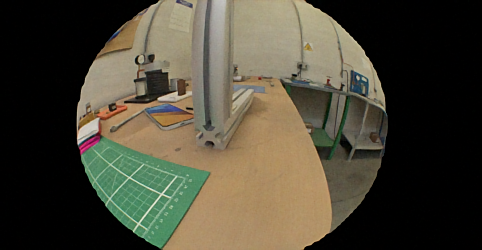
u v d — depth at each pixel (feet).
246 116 1.036
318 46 4.530
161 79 1.709
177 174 0.455
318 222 0.243
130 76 1.937
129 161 0.484
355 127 5.500
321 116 5.906
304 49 4.823
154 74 1.624
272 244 0.206
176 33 2.752
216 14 0.381
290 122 0.943
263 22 4.690
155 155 0.563
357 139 3.982
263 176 0.471
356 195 2.462
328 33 3.932
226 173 0.487
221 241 0.229
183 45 3.227
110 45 1.053
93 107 1.247
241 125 0.885
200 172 0.475
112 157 0.483
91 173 0.310
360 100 4.843
